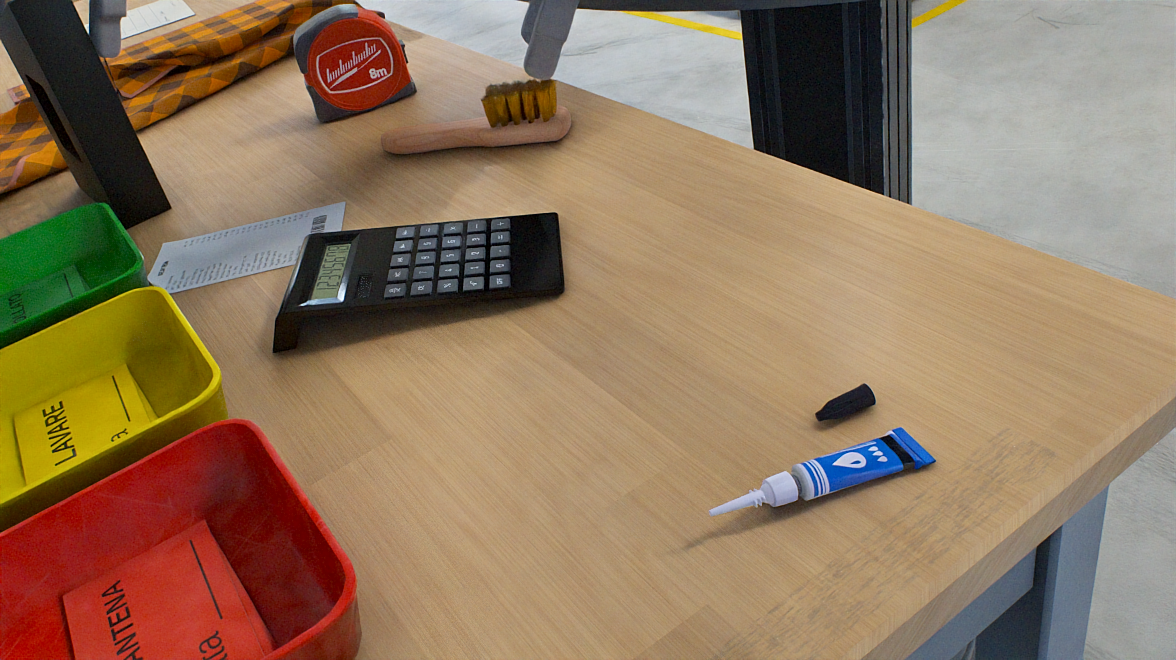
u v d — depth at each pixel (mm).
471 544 375
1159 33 2634
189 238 661
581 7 878
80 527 397
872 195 524
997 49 2763
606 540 362
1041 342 402
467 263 528
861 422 385
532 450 412
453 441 428
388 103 797
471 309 514
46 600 392
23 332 536
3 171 857
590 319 483
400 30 966
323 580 365
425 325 510
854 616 314
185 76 981
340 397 473
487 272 520
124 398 501
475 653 333
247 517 409
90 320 529
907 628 315
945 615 327
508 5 4126
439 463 418
